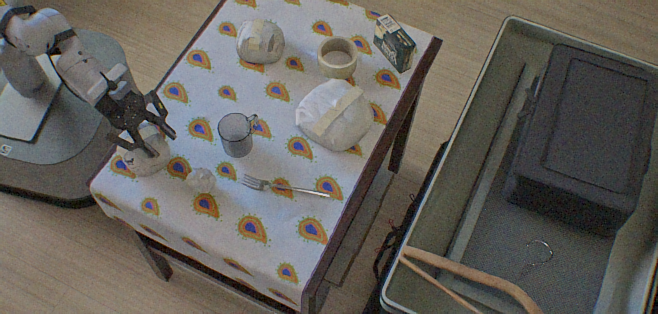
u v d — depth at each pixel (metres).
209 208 1.347
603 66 1.353
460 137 1.440
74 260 1.967
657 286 1.269
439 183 1.386
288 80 1.503
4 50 1.699
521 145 1.278
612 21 2.467
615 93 1.323
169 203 1.349
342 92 1.409
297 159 1.406
